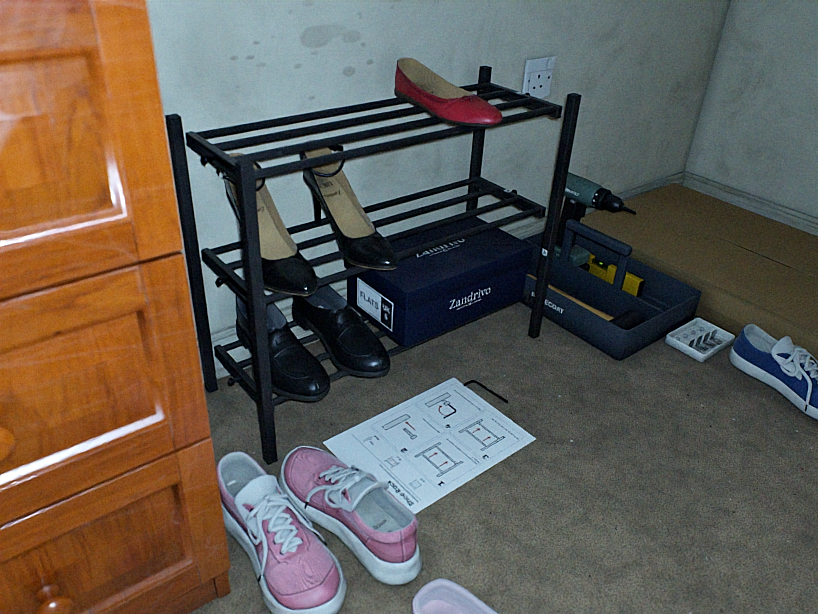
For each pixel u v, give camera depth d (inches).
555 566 37.90
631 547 39.21
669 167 78.30
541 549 38.82
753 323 56.27
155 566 30.66
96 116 20.73
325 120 46.86
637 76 66.75
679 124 75.49
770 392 51.86
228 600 35.30
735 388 52.09
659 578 37.54
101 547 28.02
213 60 40.23
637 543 39.46
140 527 28.88
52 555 26.86
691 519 41.13
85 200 21.58
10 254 20.68
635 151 72.44
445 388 50.55
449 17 49.49
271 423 41.86
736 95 73.40
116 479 26.90
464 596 33.85
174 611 33.81
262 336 38.33
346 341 45.56
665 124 73.73
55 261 21.61
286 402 48.51
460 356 54.03
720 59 73.58
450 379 51.47
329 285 53.89
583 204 61.60
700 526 40.71
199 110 41.05
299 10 42.16
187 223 41.96
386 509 38.76
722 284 58.39
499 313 59.59
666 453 45.81
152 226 23.10
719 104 75.14
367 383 50.70
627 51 64.04
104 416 25.44
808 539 40.24
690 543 39.63
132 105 20.94
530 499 41.91
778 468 45.08
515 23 53.73
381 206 50.24
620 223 67.92
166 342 25.49
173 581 31.49
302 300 48.02
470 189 57.03
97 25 19.37
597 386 51.57
